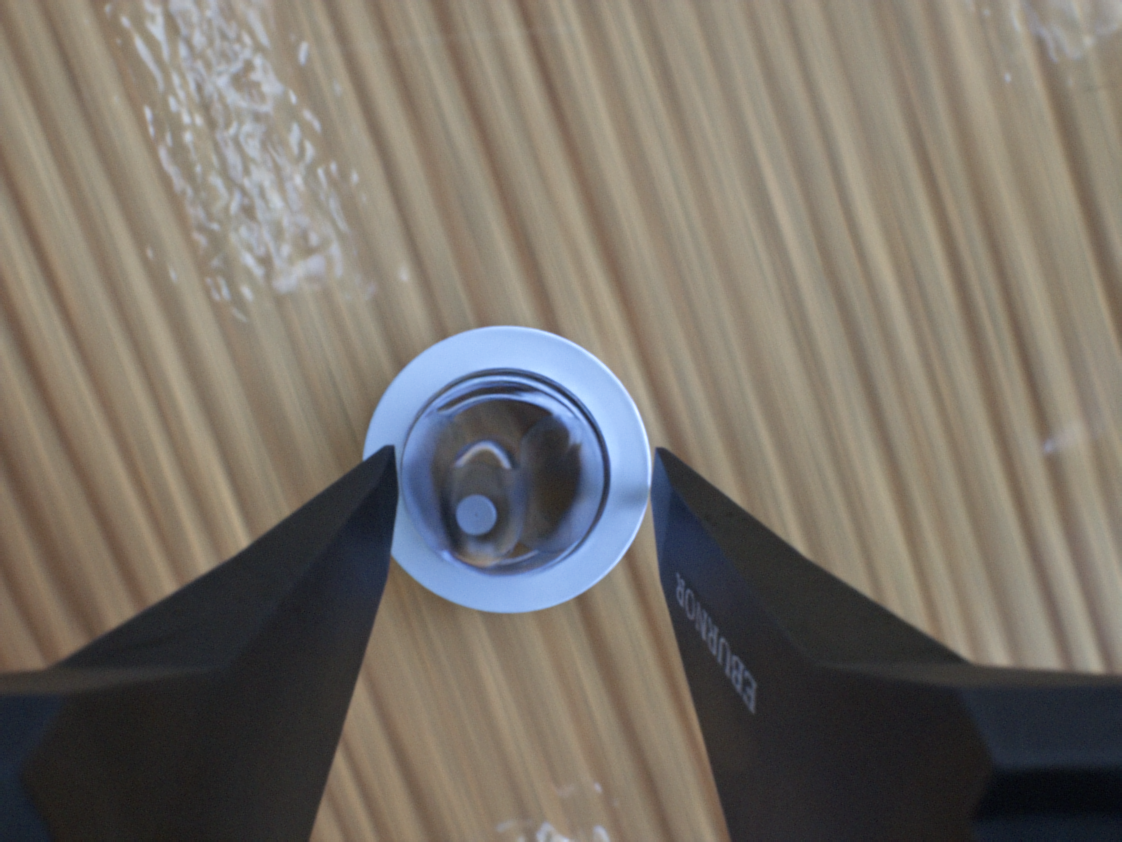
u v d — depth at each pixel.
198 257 0.132
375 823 0.139
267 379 0.133
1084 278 0.128
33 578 0.137
